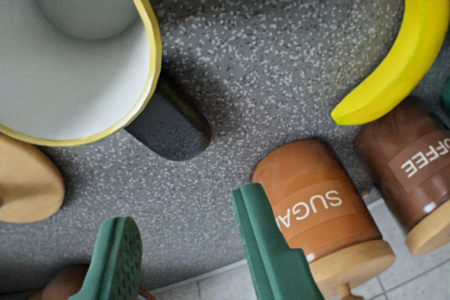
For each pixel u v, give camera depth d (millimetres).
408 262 365
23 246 333
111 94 123
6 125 96
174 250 408
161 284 509
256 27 191
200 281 503
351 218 218
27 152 208
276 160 276
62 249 353
